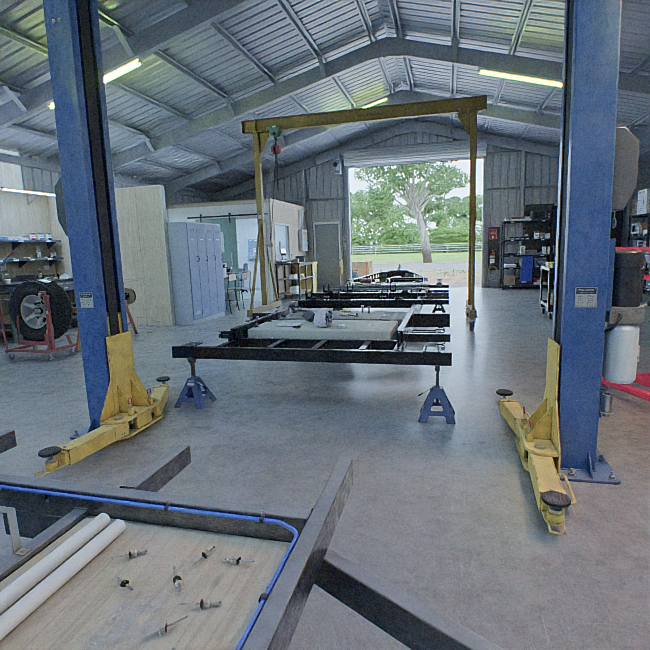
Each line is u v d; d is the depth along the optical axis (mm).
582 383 2519
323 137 12697
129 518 1440
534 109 10037
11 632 1013
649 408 3536
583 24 2250
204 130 8886
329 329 4124
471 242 7137
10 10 4901
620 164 2338
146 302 8351
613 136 2296
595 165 2336
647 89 7016
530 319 7756
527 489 2447
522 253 12533
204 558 1248
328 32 7302
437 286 9553
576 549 1954
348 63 8024
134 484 1507
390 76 9797
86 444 2914
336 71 8094
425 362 3456
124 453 3061
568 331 2494
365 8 6777
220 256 9212
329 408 3796
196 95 8102
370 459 2862
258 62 7439
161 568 1213
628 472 2581
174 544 1312
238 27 6464
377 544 2040
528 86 8803
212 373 5007
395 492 2468
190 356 3940
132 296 7721
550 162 12640
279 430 3370
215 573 1188
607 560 1877
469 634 1002
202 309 8550
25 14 5059
